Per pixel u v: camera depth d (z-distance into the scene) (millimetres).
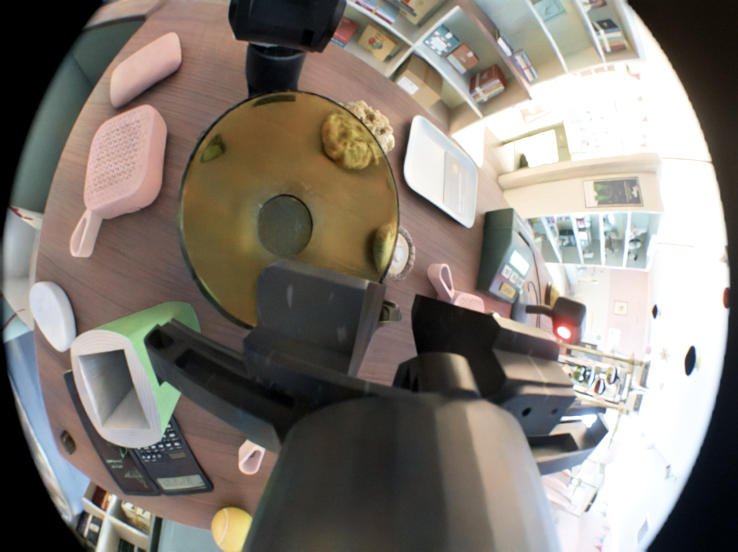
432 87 1095
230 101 152
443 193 283
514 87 860
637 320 2374
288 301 53
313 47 101
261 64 122
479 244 340
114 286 113
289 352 51
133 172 92
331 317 53
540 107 2199
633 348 2350
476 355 57
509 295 340
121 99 72
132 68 64
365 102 222
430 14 713
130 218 118
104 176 74
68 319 67
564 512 1194
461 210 301
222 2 556
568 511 1137
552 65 581
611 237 1372
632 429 1494
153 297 138
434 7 656
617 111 1072
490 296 360
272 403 50
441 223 291
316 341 56
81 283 87
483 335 56
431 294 290
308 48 102
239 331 181
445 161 281
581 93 1419
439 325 85
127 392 76
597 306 3595
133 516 322
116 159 79
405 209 260
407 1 647
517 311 407
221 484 169
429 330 94
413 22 773
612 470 1565
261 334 54
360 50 1008
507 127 2135
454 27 743
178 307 131
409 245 242
